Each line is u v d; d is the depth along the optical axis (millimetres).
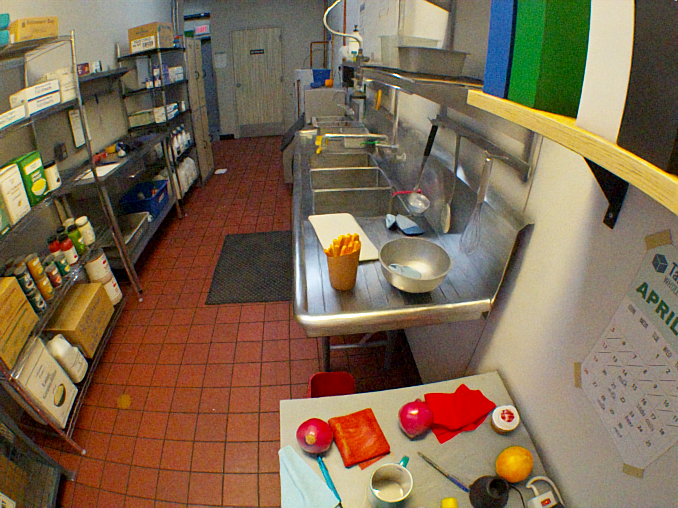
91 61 1766
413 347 1609
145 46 2167
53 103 1068
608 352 446
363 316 749
